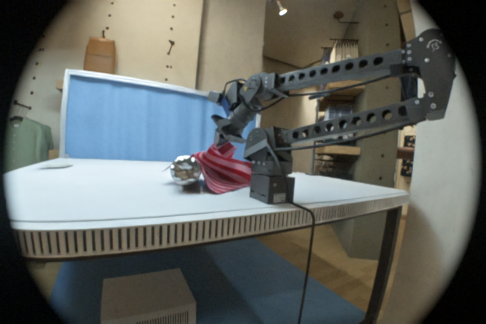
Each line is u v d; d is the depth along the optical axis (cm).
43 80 154.9
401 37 196.0
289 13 275.7
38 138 136.9
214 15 227.6
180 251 156.0
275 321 93.1
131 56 187.4
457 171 72.8
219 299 106.7
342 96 239.7
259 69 260.8
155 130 154.5
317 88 495.2
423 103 29.9
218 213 40.9
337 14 228.1
